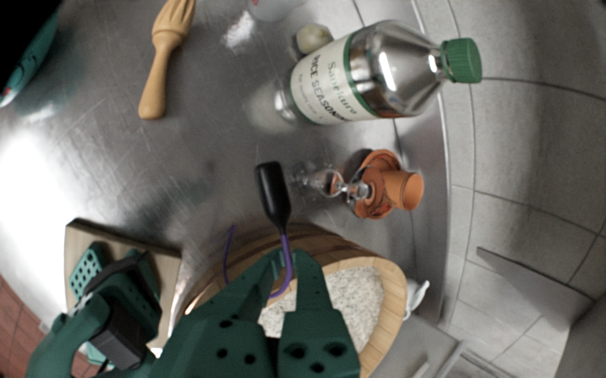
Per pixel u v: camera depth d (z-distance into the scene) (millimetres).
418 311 811
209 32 123
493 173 275
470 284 491
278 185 96
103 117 96
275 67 187
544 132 164
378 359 428
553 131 152
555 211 211
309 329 54
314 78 156
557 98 119
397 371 446
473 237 396
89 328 50
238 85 173
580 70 65
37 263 69
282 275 190
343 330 53
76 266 97
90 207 115
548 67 101
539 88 131
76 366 484
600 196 127
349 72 127
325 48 139
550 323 301
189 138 166
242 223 239
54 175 73
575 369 146
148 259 163
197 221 203
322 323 56
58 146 67
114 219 138
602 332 119
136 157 137
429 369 420
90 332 51
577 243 193
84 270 104
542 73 114
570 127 126
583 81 71
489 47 144
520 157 219
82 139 87
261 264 101
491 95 194
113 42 60
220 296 79
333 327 54
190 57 127
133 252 124
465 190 344
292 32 174
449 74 103
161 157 154
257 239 259
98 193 118
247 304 79
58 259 93
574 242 198
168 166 163
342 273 300
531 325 367
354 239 379
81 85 60
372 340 454
